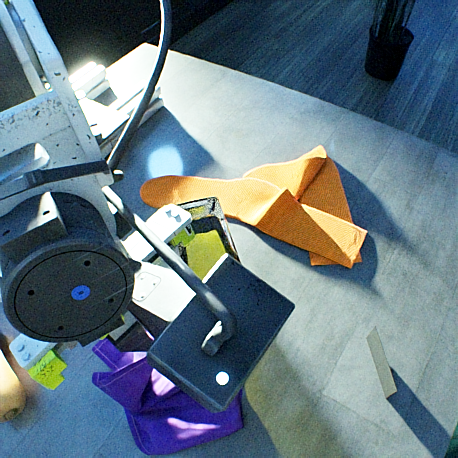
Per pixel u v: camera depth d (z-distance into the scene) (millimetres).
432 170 561
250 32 2500
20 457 368
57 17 1667
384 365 386
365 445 370
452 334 427
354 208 524
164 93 671
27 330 156
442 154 579
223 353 180
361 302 452
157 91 618
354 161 571
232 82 682
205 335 182
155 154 588
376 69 2143
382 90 2134
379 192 539
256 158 577
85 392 403
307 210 517
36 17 141
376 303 451
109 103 662
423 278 466
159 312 192
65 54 1791
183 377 172
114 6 1915
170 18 232
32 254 138
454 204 526
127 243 293
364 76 2208
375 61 2107
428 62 2299
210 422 371
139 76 703
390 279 467
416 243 493
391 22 1843
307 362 417
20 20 151
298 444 373
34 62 162
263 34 2482
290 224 509
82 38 1845
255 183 543
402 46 1981
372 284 464
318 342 428
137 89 614
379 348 394
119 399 362
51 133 156
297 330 436
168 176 559
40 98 150
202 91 670
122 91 680
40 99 149
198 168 569
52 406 395
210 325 184
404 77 2206
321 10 2670
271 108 640
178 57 734
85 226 159
